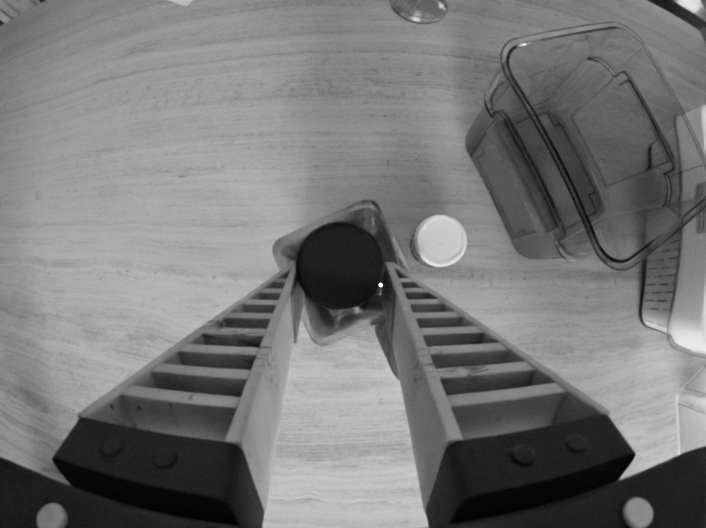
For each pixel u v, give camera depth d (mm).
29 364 402
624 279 413
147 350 405
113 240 413
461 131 422
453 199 417
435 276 412
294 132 421
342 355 407
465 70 427
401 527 394
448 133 422
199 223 414
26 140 422
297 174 418
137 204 416
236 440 55
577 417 63
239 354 83
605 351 407
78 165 419
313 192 417
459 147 421
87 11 437
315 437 401
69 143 421
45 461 392
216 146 420
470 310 410
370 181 418
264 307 111
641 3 445
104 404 59
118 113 423
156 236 413
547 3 437
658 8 446
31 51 433
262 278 411
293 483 397
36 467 391
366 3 433
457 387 76
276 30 430
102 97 425
